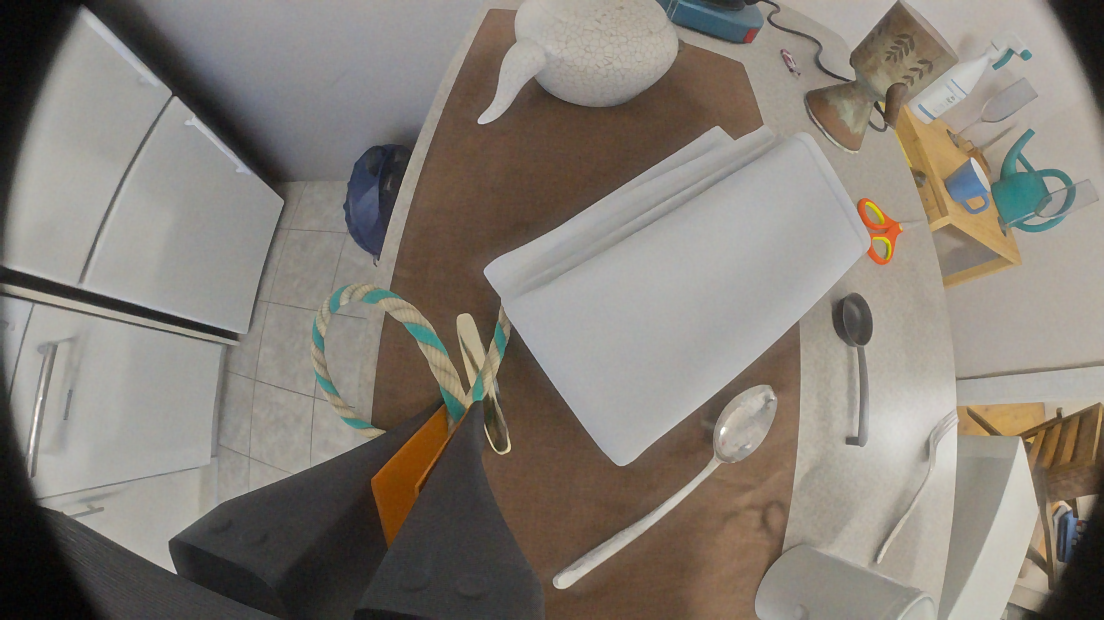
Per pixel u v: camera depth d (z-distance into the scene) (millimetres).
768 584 171
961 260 631
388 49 602
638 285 180
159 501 499
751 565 184
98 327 379
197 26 392
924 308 271
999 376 475
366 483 61
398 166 877
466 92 251
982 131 462
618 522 186
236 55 505
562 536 180
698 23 302
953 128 501
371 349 195
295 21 469
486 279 214
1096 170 243
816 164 184
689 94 282
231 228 792
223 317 795
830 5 380
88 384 347
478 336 200
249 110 703
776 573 174
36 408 216
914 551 196
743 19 289
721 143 222
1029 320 414
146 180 442
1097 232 256
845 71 376
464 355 196
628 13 189
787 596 151
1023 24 217
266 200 949
